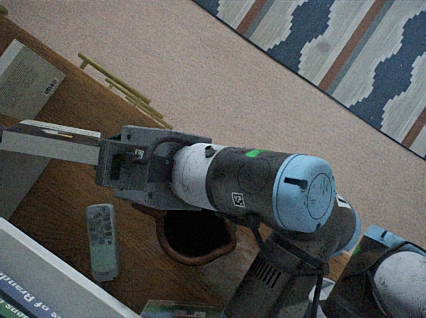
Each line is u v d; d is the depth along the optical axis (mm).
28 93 733
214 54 1622
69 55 1626
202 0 1626
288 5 1623
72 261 798
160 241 627
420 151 1596
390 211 1593
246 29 1620
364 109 1604
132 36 1627
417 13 1618
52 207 802
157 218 629
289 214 344
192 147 434
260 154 380
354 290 610
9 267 381
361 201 1595
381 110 1604
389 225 1590
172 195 450
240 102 1614
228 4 1625
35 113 801
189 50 1623
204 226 789
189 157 423
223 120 1611
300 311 416
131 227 800
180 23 1628
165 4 1631
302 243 416
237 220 394
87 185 804
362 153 1602
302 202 339
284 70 1618
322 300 710
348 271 632
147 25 1628
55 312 379
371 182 1598
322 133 1607
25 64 670
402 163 1600
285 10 1622
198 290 794
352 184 1598
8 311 341
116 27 1629
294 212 341
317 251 418
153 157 413
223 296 793
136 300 794
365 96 1606
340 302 617
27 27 1631
